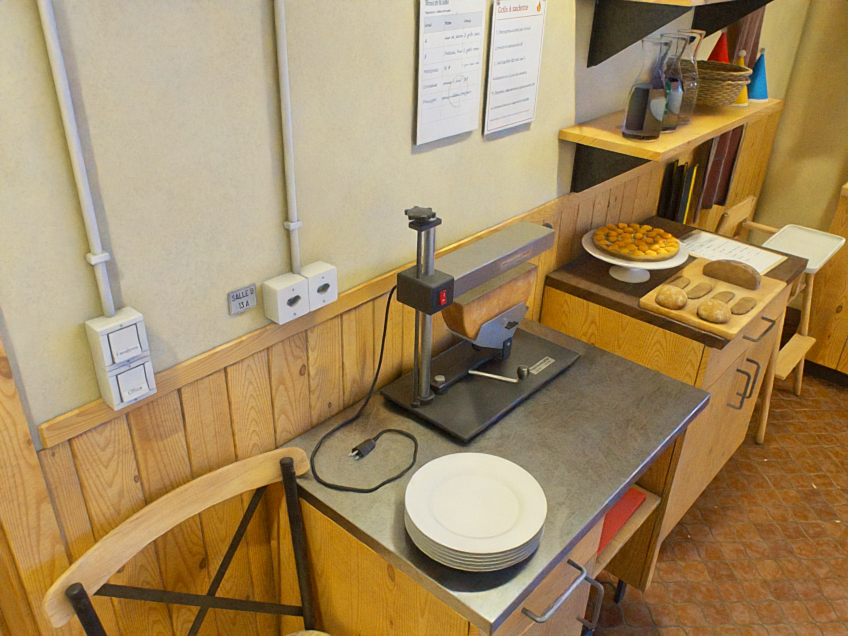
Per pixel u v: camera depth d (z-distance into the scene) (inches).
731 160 115.68
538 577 49.82
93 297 43.63
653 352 80.05
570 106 77.77
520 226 69.92
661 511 76.79
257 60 46.54
